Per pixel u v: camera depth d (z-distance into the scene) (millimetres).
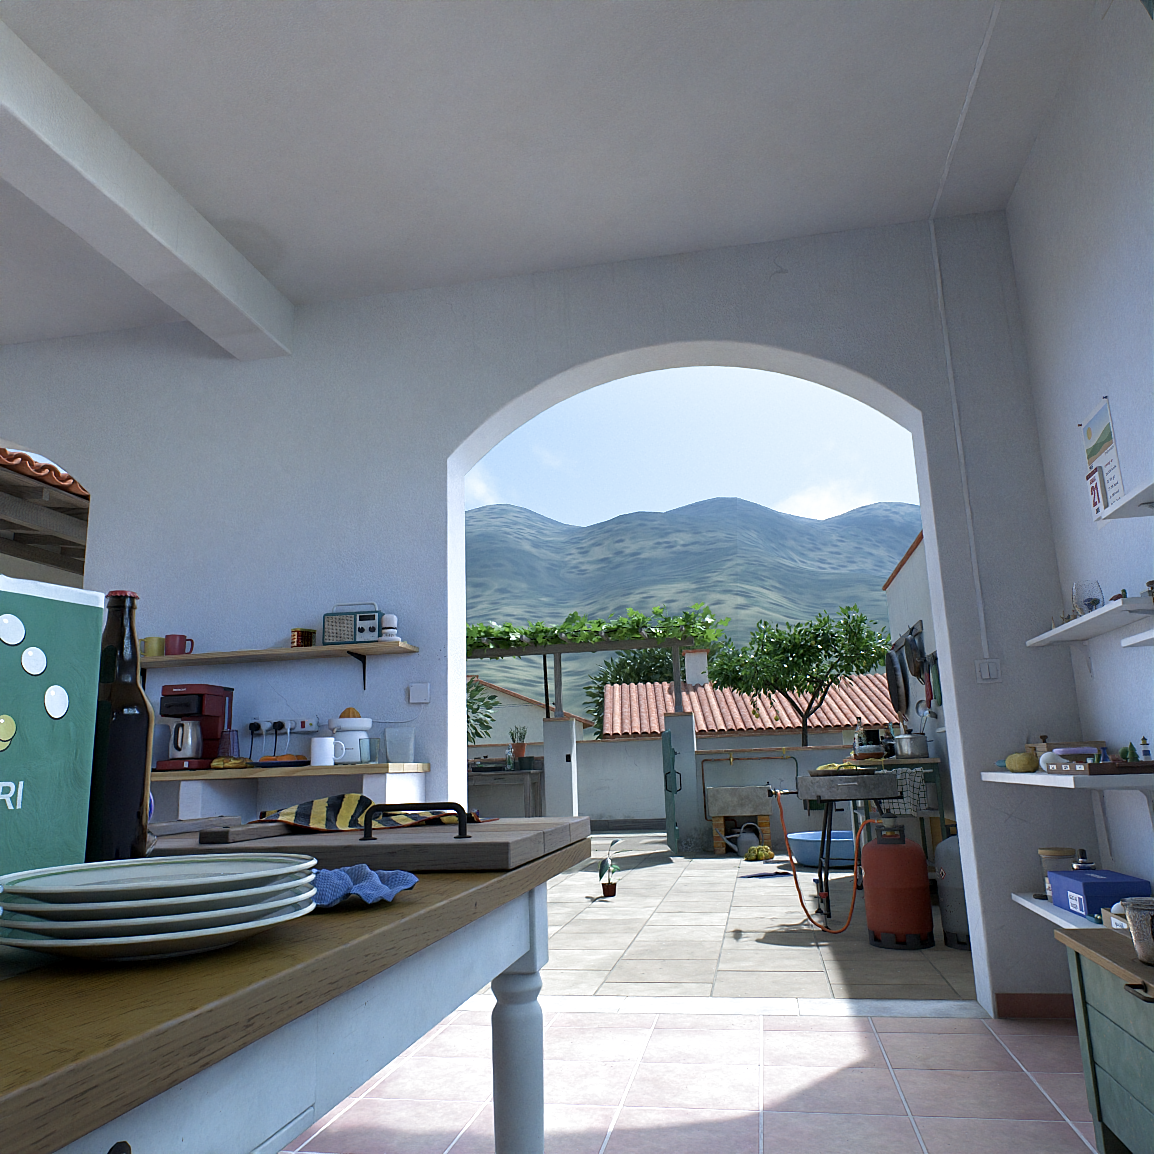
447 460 3839
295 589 3845
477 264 3844
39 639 753
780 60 2783
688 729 9478
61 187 2883
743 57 2766
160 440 4122
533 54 2726
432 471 3832
